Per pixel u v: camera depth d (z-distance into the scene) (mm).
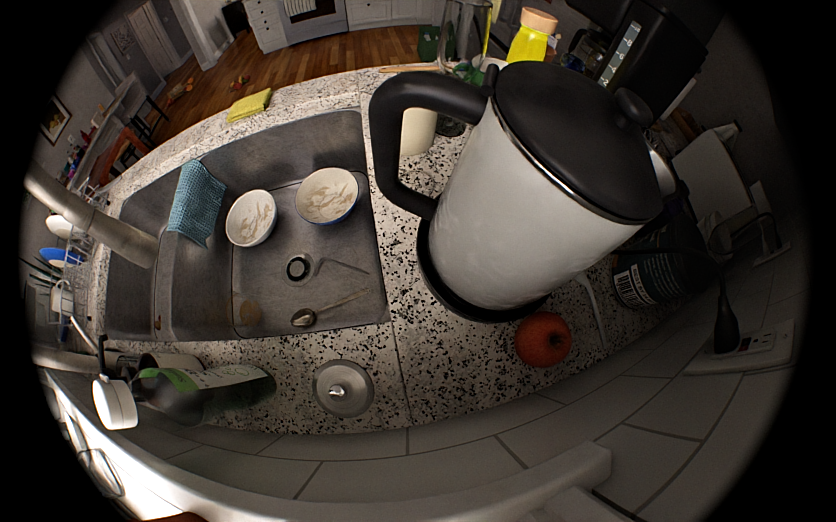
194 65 2304
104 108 665
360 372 246
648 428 79
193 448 123
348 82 410
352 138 512
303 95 398
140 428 107
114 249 120
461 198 158
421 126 288
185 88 1912
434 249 240
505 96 93
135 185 350
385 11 1958
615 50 214
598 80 285
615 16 169
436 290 262
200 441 145
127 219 383
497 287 186
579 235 102
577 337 268
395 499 98
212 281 439
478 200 138
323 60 1894
